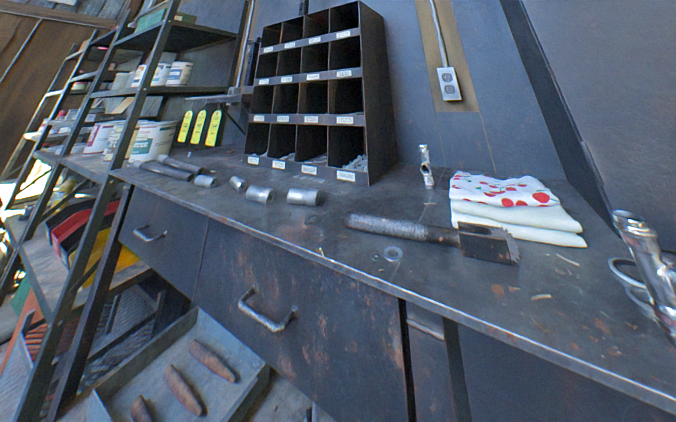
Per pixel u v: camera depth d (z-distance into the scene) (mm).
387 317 299
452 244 318
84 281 754
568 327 210
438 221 390
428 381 255
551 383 218
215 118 857
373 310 309
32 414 631
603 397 202
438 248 323
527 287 254
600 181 337
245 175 669
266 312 383
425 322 273
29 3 3022
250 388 562
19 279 1383
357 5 828
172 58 1996
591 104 374
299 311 357
